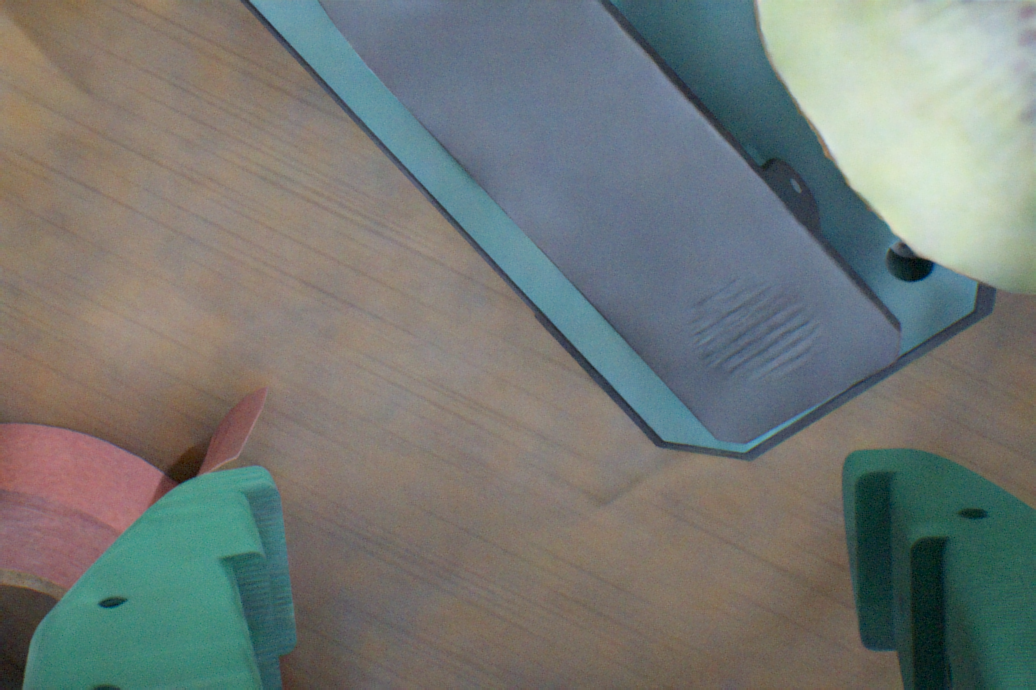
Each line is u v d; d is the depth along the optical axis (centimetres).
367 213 26.1
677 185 22.1
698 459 26.5
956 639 12.5
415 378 26.9
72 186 26.9
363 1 22.2
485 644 28.4
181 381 27.7
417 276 26.3
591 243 22.6
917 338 23.3
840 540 26.5
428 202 25.9
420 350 26.7
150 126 26.3
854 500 14.0
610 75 21.8
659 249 22.5
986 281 20.3
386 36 22.2
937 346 25.2
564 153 22.3
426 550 28.0
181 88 26.0
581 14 21.6
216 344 27.4
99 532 27.3
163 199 26.7
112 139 26.5
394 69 22.3
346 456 27.6
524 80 22.0
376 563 28.2
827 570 26.7
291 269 26.7
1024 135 19.8
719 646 27.5
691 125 21.8
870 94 19.7
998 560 12.5
